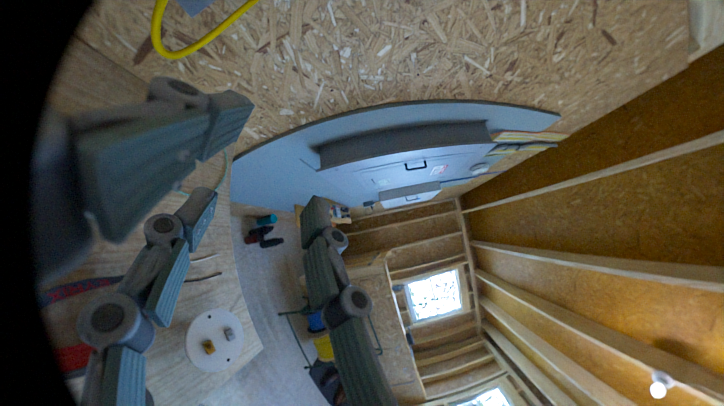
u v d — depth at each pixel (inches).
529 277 54.81
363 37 5.97
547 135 23.77
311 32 4.48
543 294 46.17
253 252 33.06
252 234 32.57
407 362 52.24
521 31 5.39
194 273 4.36
